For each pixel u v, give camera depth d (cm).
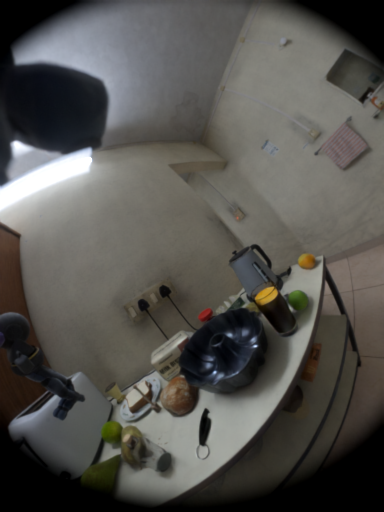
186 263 62.3
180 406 13.3
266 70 41.7
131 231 61.5
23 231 38.9
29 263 35.3
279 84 45.6
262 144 100.3
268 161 107.0
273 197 125.7
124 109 71.4
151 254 59.2
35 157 50.8
